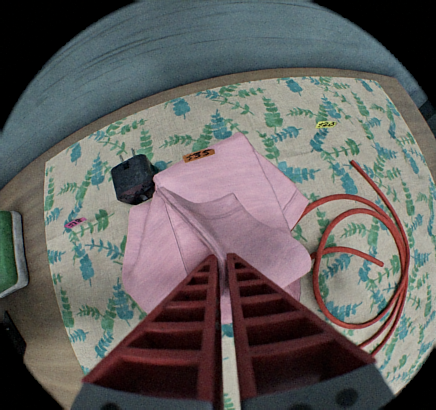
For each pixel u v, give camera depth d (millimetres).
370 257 211
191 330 55
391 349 194
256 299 68
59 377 194
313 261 219
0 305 212
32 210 239
